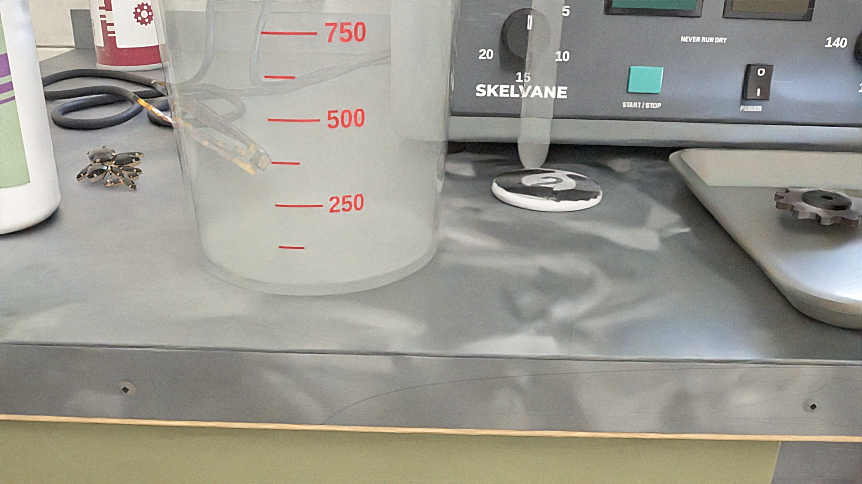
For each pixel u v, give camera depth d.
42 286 0.287
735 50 0.411
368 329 0.262
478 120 0.430
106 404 0.260
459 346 0.253
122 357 0.252
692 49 0.411
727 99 0.421
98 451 0.307
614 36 0.409
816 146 0.433
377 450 0.304
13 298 0.277
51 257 0.311
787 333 0.265
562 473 0.307
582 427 0.260
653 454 0.303
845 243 0.339
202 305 0.276
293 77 0.245
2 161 0.317
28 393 0.258
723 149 0.416
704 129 0.430
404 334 0.260
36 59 0.329
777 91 0.419
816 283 0.300
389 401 0.257
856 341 0.261
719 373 0.251
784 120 0.425
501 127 0.431
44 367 0.254
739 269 0.314
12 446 0.307
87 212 0.359
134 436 0.304
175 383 0.256
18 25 0.312
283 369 0.253
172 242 0.328
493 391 0.255
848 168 0.413
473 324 0.267
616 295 0.290
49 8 0.784
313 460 0.307
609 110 0.425
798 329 0.268
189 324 0.263
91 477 0.312
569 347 0.254
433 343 0.254
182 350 0.251
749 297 0.291
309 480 0.310
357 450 0.304
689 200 0.392
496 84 0.420
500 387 0.255
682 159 0.396
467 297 0.286
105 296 0.280
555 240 0.339
